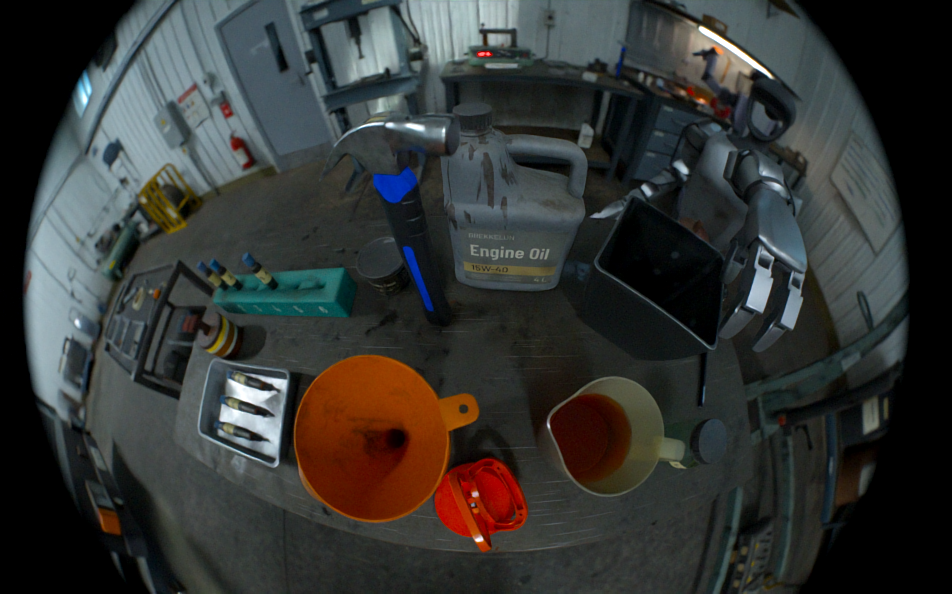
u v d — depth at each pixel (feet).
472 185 0.927
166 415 3.455
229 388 1.236
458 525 0.835
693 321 0.940
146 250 7.951
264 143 7.007
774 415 2.069
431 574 2.431
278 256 1.806
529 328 1.377
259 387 1.191
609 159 6.011
